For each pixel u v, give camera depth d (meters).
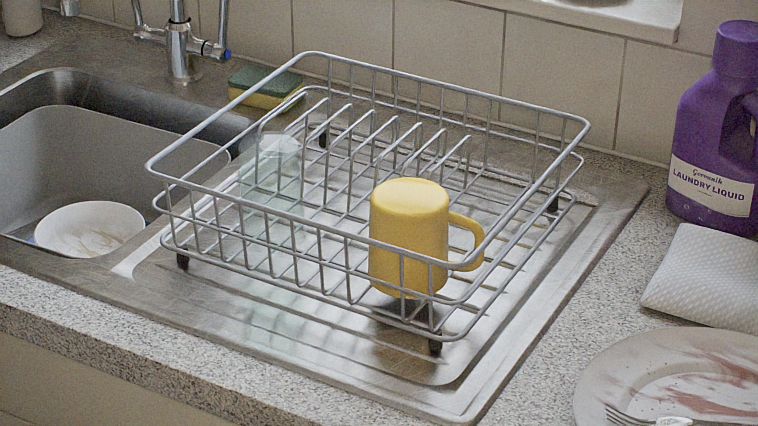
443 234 1.305
